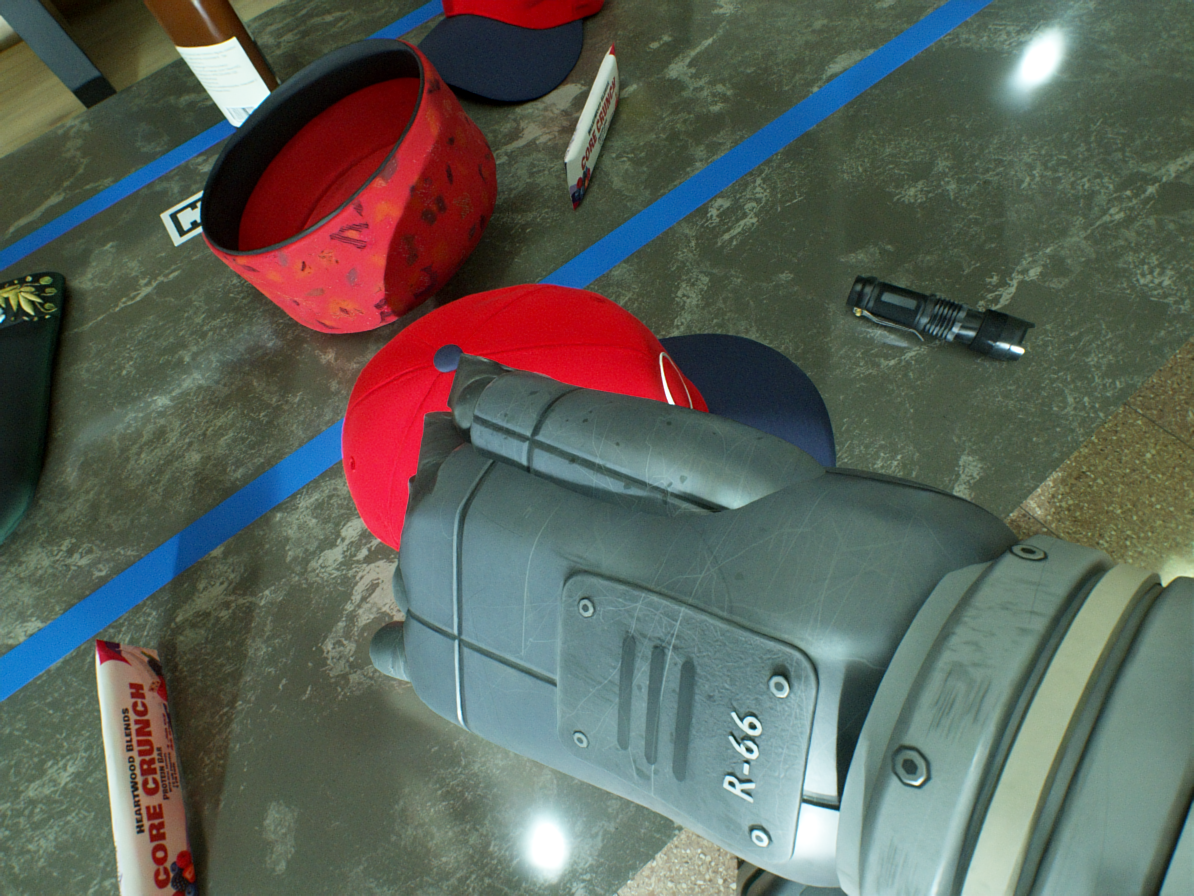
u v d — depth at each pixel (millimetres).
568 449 103
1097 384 366
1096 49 493
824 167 475
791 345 407
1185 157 433
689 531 93
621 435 100
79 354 495
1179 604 62
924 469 357
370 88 468
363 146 512
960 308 374
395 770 324
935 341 394
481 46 545
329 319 416
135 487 428
